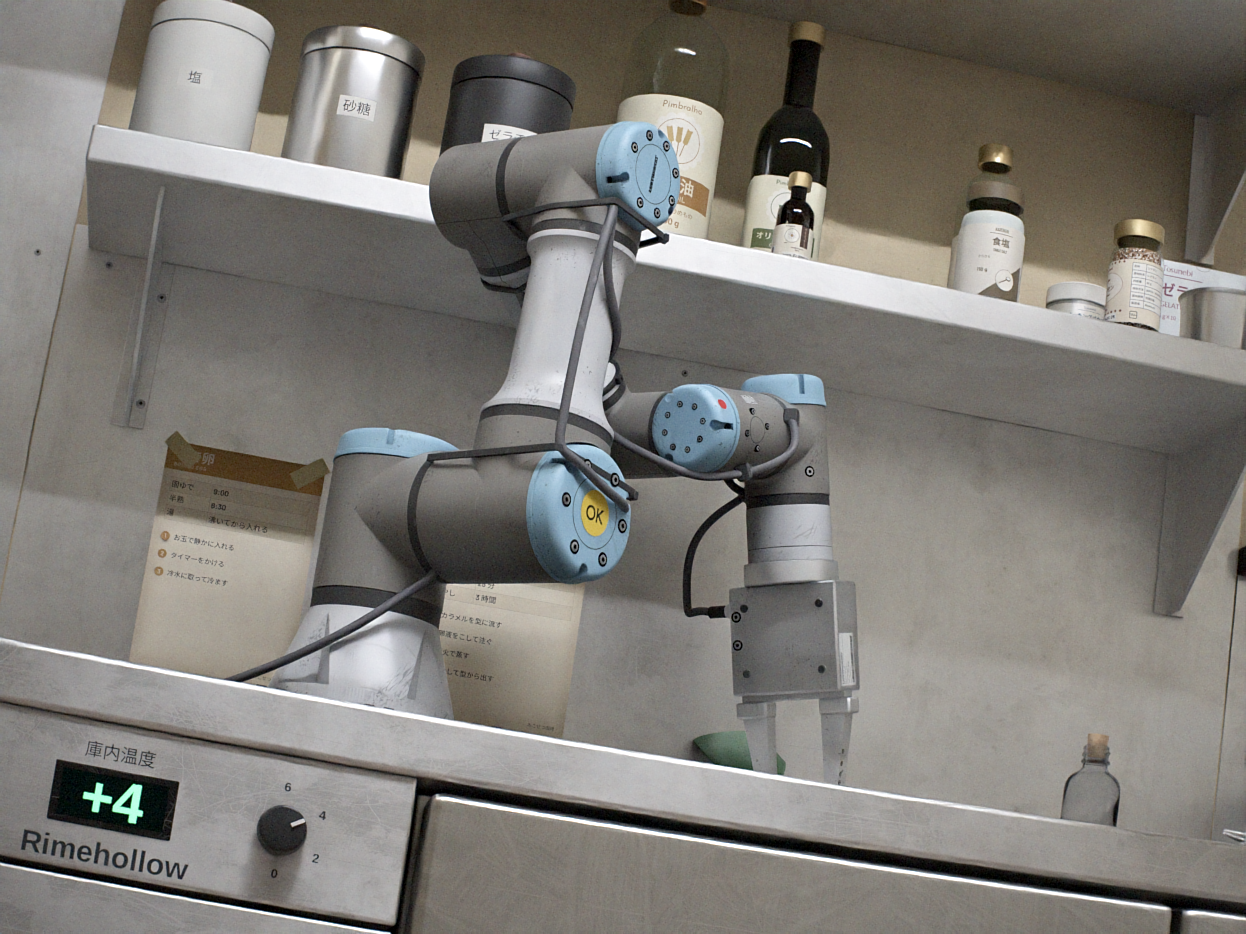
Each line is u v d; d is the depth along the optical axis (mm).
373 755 1471
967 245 2082
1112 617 2226
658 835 1491
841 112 2291
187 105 1974
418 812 1524
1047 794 2179
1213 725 2221
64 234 2135
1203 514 2190
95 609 2069
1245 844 1633
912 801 1522
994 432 2245
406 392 2158
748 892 1492
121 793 1442
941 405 2226
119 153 1932
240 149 1998
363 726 1474
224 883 1442
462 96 2039
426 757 1476
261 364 2141
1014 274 2075
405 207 1963
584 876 1477
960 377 2144
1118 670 2216
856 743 2159
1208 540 2167
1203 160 2342
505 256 1879
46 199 2139
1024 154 2315
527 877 1471
